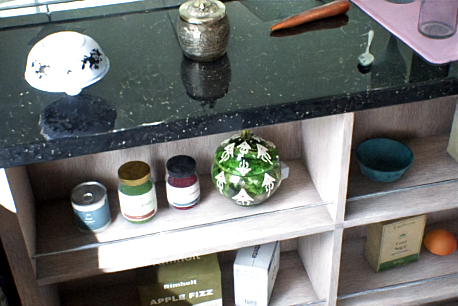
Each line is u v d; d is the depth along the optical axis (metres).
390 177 1.362
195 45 1.191
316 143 1.343
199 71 1.192
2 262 1.466
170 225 1.323
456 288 1.536
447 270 1.579
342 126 1.177
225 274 1.591
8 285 1.509
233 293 1.545
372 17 1.331
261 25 1.321
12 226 1.141
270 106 1.100
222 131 1.106
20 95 1.149
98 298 1.547
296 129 1.431
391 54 1.216
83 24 1.350
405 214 1.341
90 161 1.362
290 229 1.303
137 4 1.414
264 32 1.298
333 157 1.253
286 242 1.628
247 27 1.317
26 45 1.288
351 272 1.583
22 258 1.187
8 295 1.526
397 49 1.229
